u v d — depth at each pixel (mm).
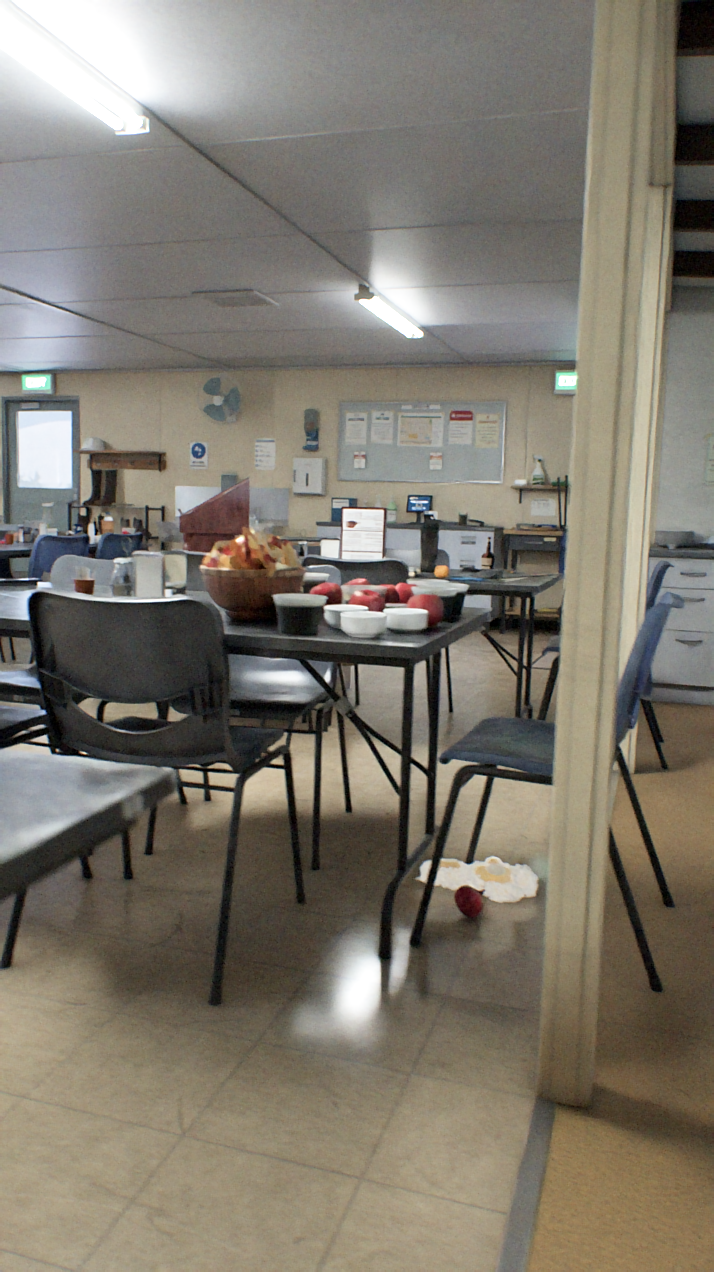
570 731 1609
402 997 2037
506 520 8706
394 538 8531
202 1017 1934
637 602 3793
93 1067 1752
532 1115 1643
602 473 1543
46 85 3139
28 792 891
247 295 6112
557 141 3483
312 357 8581
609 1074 1776
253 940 2285
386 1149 1550
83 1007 1960
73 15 2681
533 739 2454
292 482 9278
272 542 2263
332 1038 1871
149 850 2822
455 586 2619
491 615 2738
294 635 2054
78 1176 1467
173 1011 1954
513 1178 1490
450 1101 1681
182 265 5436
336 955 2221
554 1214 1416
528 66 2908
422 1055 1821
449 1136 1586
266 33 2752
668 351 5820
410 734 2272
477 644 7606
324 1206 1419
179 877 2660
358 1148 1550
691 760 4119
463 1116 1640
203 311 6697
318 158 3718
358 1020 1940
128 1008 1961
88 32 2775
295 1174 1485
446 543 8396
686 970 2195
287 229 4677
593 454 1544
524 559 8696
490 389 8621
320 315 6721
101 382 9774
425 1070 1772
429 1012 1979
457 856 2885
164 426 9618
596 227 1510
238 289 5994
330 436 9114
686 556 5226
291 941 2286
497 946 2290
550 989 1668
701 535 5879
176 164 3830
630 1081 1756
